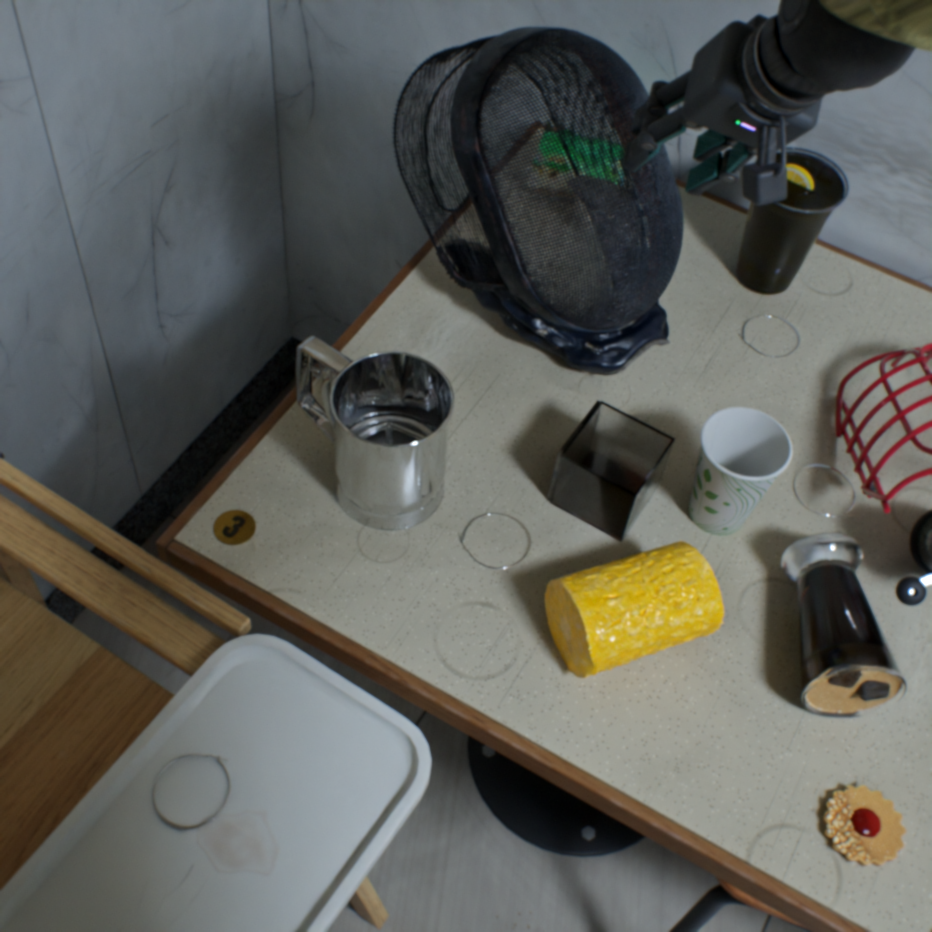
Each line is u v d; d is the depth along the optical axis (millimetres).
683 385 1220
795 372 1242
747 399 1216
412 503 1065
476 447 1154
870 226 1335
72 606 1815
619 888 1666
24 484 1082
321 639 1028
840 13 696
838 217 1348
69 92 1304
